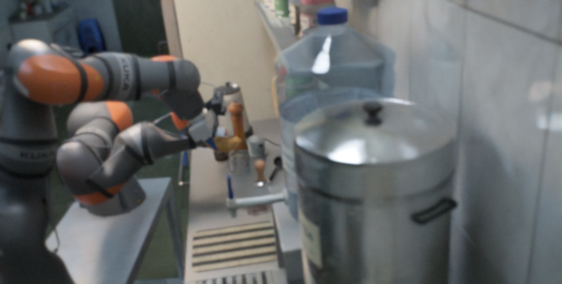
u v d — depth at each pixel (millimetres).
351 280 863
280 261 1477
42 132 1355
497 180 835
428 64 1057
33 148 1345
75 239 2008
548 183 697
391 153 778
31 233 1401
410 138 802
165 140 1753
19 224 1379
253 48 2441
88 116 2021
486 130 850
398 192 785
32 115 1355
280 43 1594
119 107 2069
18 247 1385
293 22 1627
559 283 701
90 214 2170
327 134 838
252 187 1923
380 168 773
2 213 1369
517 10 718
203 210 1804
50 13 6174
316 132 856
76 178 1664
